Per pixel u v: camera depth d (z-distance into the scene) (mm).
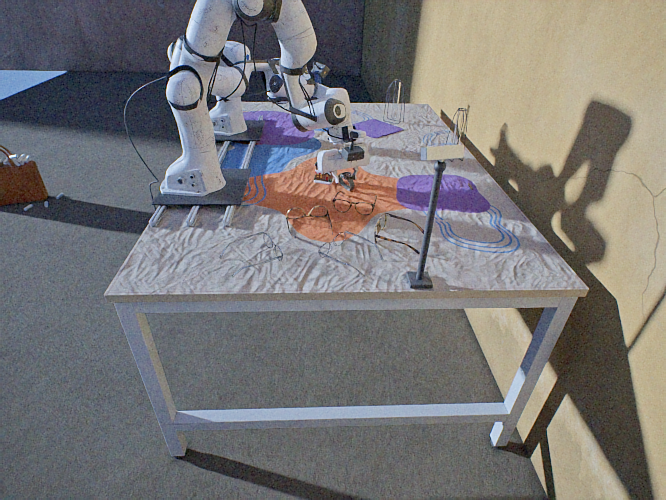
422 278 1075
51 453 1485
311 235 1264
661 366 936
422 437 1568
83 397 1679
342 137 1440
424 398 1711
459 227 1324
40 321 2028
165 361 1841
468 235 1285
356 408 1412
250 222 1320
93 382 1740
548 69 1382
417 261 1163
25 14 6191
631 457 1026
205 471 1444
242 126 1954
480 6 1942
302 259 1159
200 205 1374
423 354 1908
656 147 948
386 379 1786
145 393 1701
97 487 1392
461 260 1172
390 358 1884
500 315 1744
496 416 1412
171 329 2003
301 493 1391
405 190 1538
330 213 1381
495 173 1788
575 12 1239
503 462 1495
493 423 1623
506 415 1411
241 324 2042
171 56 1557
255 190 1510
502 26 1717
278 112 2331
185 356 1867
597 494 1149
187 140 1335
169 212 1362
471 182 1610
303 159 1766
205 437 1548
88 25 6304
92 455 1482
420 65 3034
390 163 1751
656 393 950
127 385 1731
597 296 1147
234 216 1350
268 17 1145
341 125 1430
